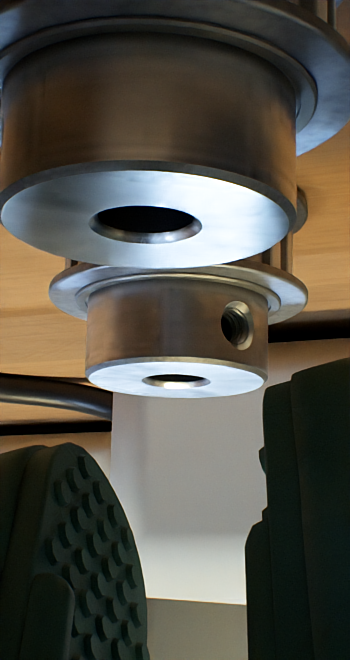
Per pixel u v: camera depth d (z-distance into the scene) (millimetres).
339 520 98
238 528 210
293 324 226
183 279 147
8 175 89
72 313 166
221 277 146
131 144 83
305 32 86
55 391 279
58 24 85
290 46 88
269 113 89
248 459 212
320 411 110
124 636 126
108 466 327
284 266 154
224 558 210
